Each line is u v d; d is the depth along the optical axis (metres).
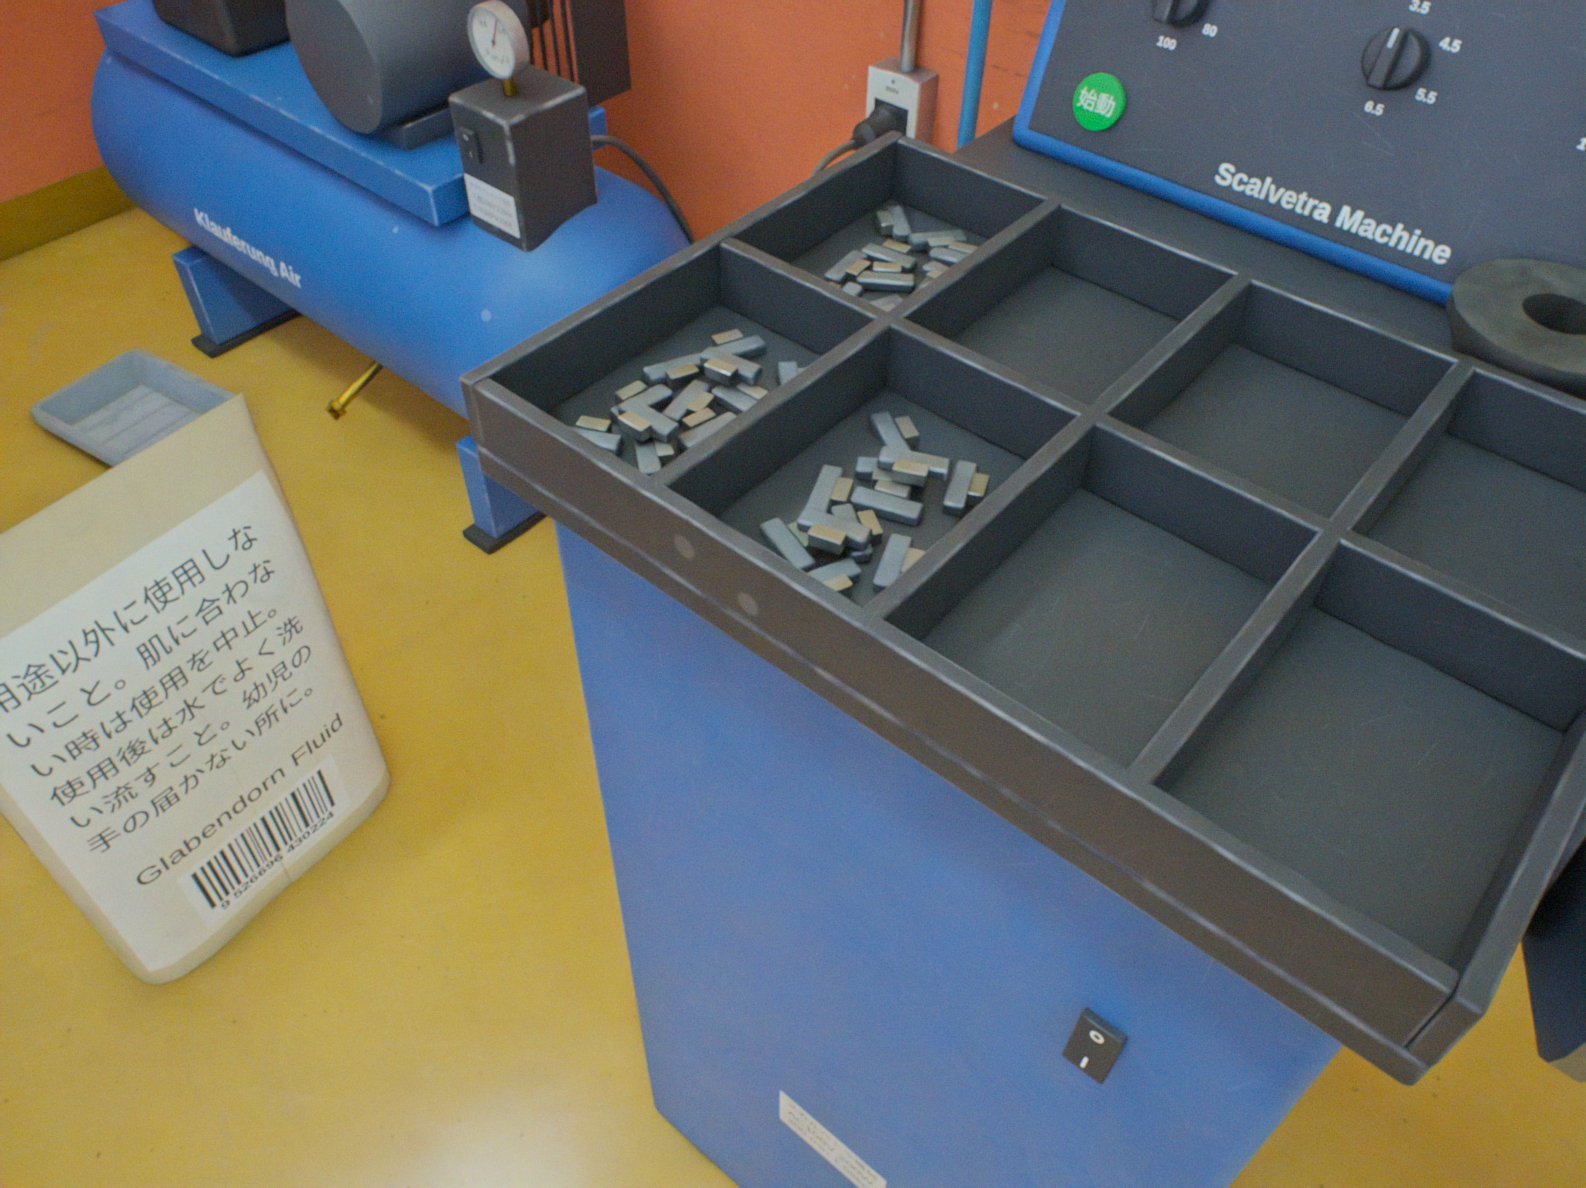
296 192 1.612
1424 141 0.679
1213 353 0.656
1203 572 0.551
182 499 1.094
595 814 1.469
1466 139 0.666
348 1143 1.202
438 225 1.449
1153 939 0.493
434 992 1.311
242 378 2.045
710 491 0.556
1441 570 0.555
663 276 0.641
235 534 1.134
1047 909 0.533
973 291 0.664
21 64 2.145
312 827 1.377
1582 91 0.629
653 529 0.534
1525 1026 1.306
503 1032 1.282
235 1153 1.194
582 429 0.602
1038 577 0.547
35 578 1.012
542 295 1.445
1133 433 0.555
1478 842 0.456
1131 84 0.766
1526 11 0.633
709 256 0.662
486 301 1.447
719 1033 0.942
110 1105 1.224
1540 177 0.651
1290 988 0.421
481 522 1.765
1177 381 0.629
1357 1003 0.402
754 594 0.509
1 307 2.175
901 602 0.482
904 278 0.701
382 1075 1.249
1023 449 0.599
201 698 1.156
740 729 0.631
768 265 0.648
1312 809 0.465
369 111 1.423
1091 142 0.792
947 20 1.417
